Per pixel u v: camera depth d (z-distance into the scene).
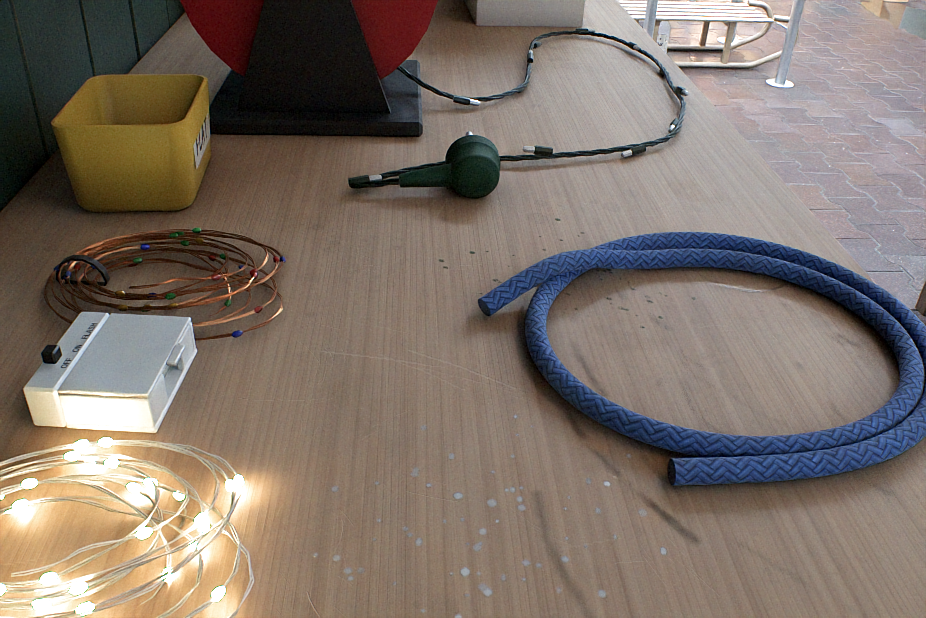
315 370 0.392
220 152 0.606
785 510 0.327
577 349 0.415
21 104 0.550
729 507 0.328
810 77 3.946
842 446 0.345
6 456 0.335
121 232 0.498
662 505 0.327
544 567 0.299
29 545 0.297
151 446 0.332
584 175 0.597
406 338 0.417
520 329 0.428
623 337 0.425
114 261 0.469
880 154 3.135
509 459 0.346
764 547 0.311
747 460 0.334
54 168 0.573
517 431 0.361
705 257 0.482
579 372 0.399
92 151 0.490
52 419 0.348
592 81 0.784
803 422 0.374
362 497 0.325
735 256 0.482
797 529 0.319
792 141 3.205
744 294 0.466
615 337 0.425
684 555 0.306
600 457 0.349
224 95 0.676
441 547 0.305
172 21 0.910
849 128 3.362
